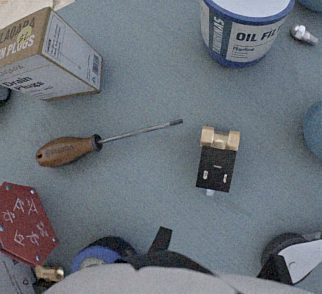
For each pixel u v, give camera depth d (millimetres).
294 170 193
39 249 197
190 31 225
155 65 229
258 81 207
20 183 252
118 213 222
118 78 236
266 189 197
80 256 185
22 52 134
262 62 207
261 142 202
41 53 135
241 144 205
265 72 206
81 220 230
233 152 167
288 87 200
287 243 169
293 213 189
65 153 206
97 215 227
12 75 158
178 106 220
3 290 172
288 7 115
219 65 216
